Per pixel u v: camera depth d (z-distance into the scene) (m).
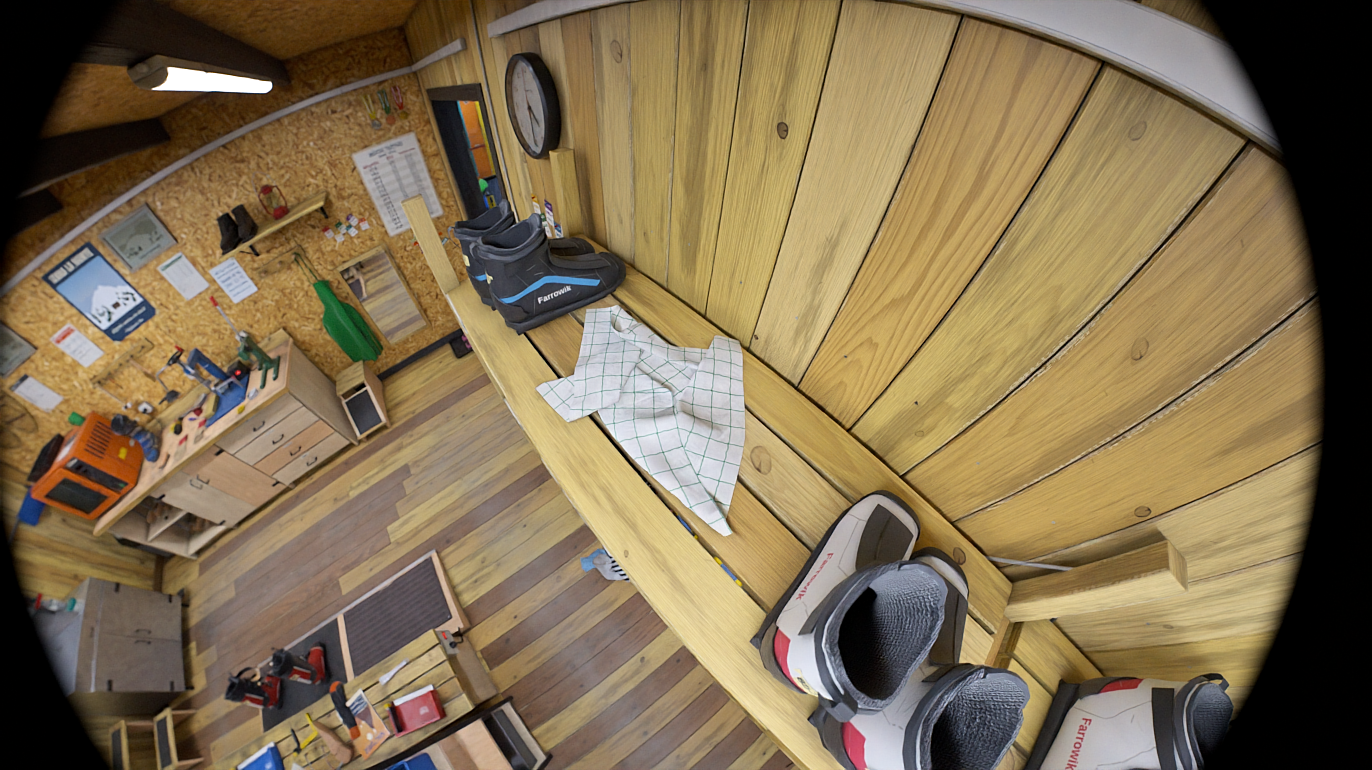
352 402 2.270
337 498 2.014
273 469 1.777
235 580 1.463
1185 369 0.117
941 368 0.334
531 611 1.715
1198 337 0.103
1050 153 0.152
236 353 1.604
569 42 0.488
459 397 2.653
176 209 0.907
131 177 0.630
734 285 0.556
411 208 0.511
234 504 1.605
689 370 0.540
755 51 0.293
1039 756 0.162
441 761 0.703
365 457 2.252
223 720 0.866
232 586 1.430
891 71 0.212
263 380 1.581
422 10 0.908
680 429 0.459
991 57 0.145
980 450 0.329
